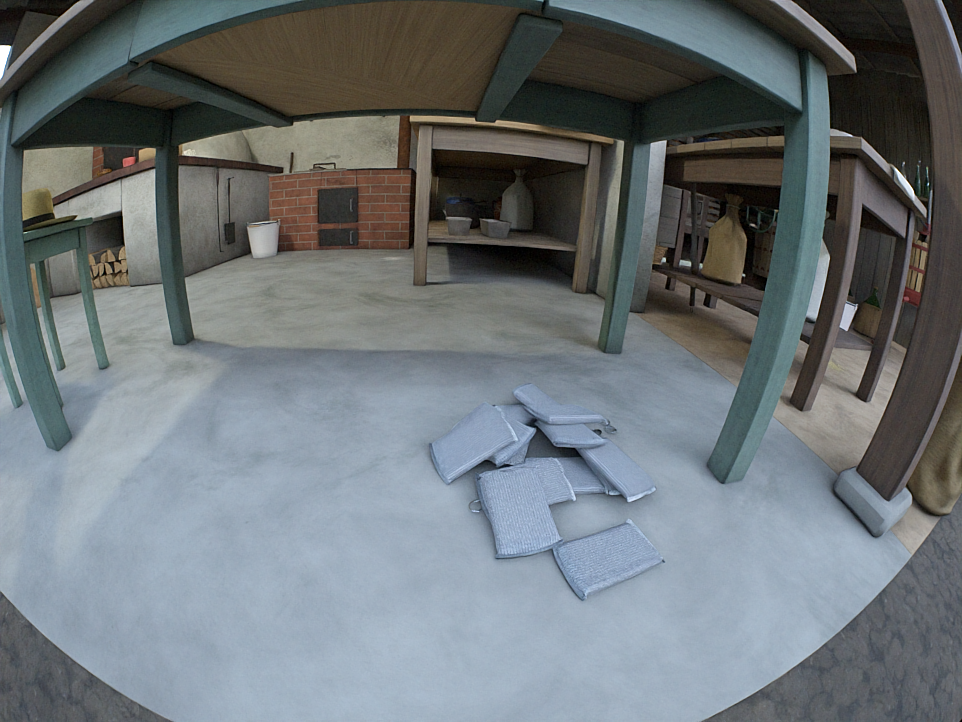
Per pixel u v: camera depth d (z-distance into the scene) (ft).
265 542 1.262
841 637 0.682
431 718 0.733
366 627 1.009
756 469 1.825
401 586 1.189
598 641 0.988
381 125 10.147
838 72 0.792
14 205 0.744
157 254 5.419
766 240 8.697
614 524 1.516
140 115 1.754
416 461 1.880
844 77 5.122
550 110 2.558
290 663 0.819
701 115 1.804
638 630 1.010
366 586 1.167
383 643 0.962
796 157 1.100
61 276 5.026
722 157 3.404
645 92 2.232
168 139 2.200
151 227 5.178
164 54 0.758
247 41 0.925
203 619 0.857
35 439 1.272
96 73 0.620
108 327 3.360
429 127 4.615
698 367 3.295
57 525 0.865
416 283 5.542
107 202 4.711
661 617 1.047
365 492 1.632
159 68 0.815
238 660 0.766
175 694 0.547
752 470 1.820
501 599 1.167
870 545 1.050
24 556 0.583
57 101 0.586
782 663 0.710
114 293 5.115
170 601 0.864
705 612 1.029
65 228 1.582
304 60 1.265
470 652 0.962
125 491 1.262
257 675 0.741
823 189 1.074
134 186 4.750
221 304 4.334
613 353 3.473
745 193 4.739
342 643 0.934
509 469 1.721
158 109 1.955
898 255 2.056
